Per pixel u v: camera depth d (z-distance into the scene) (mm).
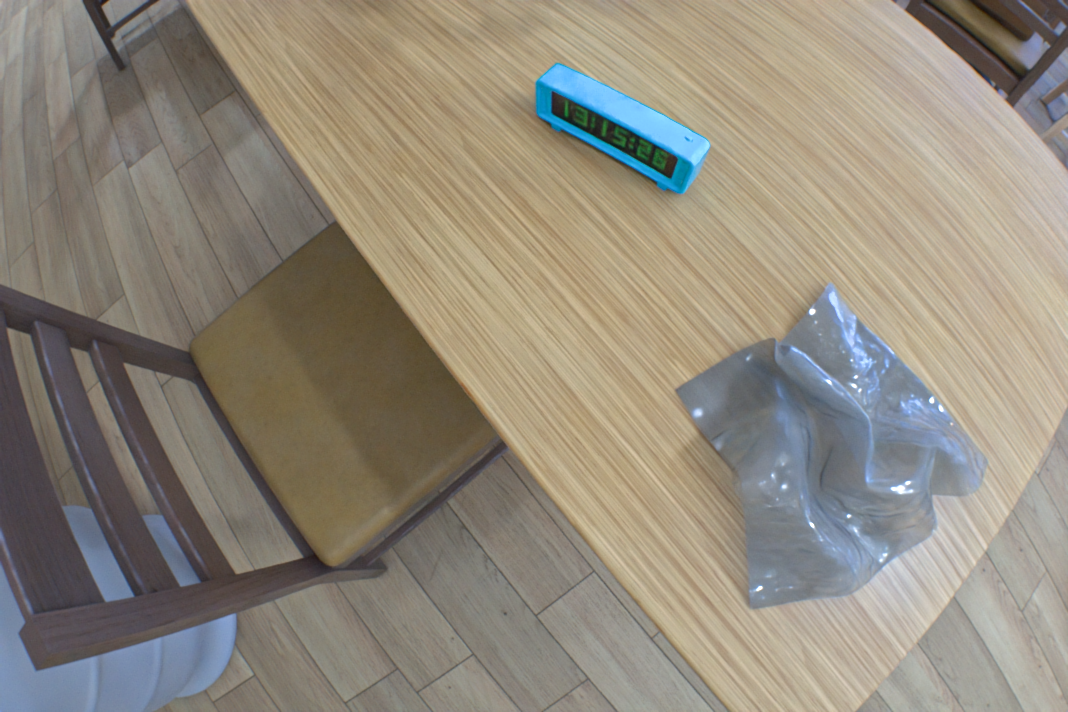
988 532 343
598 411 387
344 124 478
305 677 983
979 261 418
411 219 440
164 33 1652
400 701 968
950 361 389
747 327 403
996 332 396
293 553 1066
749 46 502
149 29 1676
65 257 1333
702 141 394
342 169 460
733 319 406
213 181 1377
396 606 1031
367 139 470
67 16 1850
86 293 1286
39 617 245
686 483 369
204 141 1430
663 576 350
